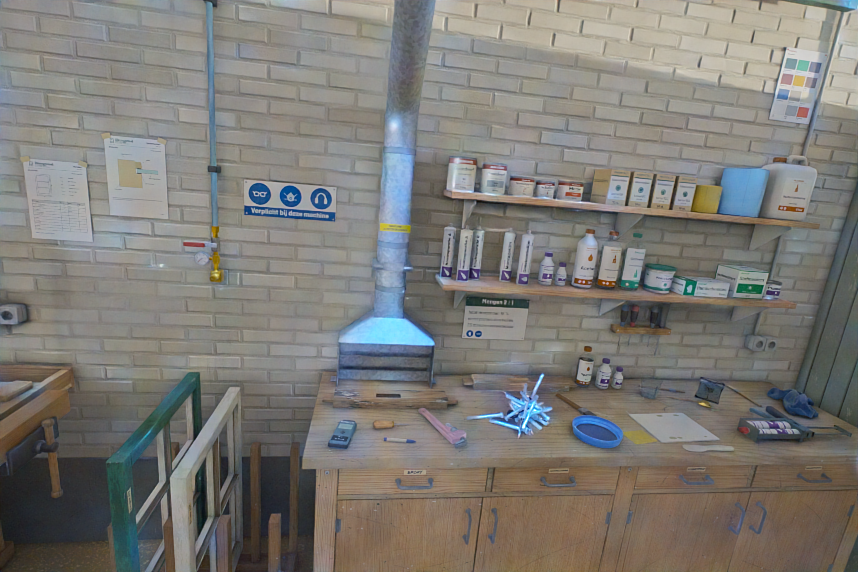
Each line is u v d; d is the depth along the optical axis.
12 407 1.524
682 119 1.954
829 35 1.954
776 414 1.909
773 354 2.336
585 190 1.973
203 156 1.731
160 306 1.848
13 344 1.806
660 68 1.889
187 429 1.834
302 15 1.659
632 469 1.626
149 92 1.652
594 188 1.901
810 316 2.309
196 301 1.862
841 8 1.825
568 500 1.624
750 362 2.325
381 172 1.836
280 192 1.798
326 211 1.841
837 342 2.195
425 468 1.508
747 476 1.713
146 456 2.000
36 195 1.682
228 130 1.722
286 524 2.183
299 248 1.867
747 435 1.769
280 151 1.767
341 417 1.641
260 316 1.917
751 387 2.265
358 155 1.808
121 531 1.312
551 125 1.883
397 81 1.535
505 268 1.893
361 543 1.547
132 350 1.875
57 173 1.674
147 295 1.832
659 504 1.687
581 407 1.869
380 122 1.789
